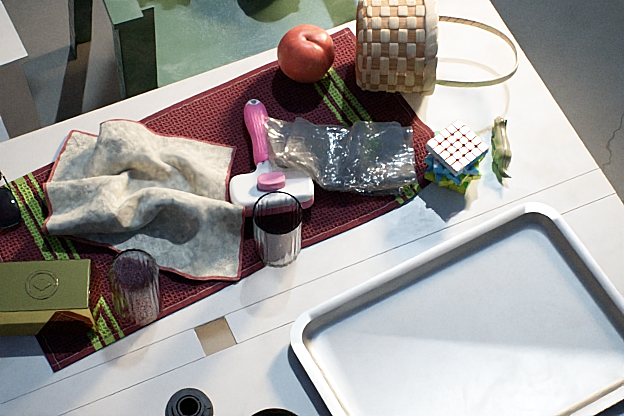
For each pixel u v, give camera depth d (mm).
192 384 1757
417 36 1891
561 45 2959
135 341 1786
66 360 1766
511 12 3002
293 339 1770
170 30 2379
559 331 1809
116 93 2858
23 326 1765
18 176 1910
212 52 2357
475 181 1929
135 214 1854
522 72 2030
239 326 1801
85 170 1901
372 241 1874
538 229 1887
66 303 1748
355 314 1812
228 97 1987
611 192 1926
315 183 1916
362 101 1991
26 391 1746
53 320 1759
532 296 1834
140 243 1853
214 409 1740
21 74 2149
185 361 1773
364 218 1889
